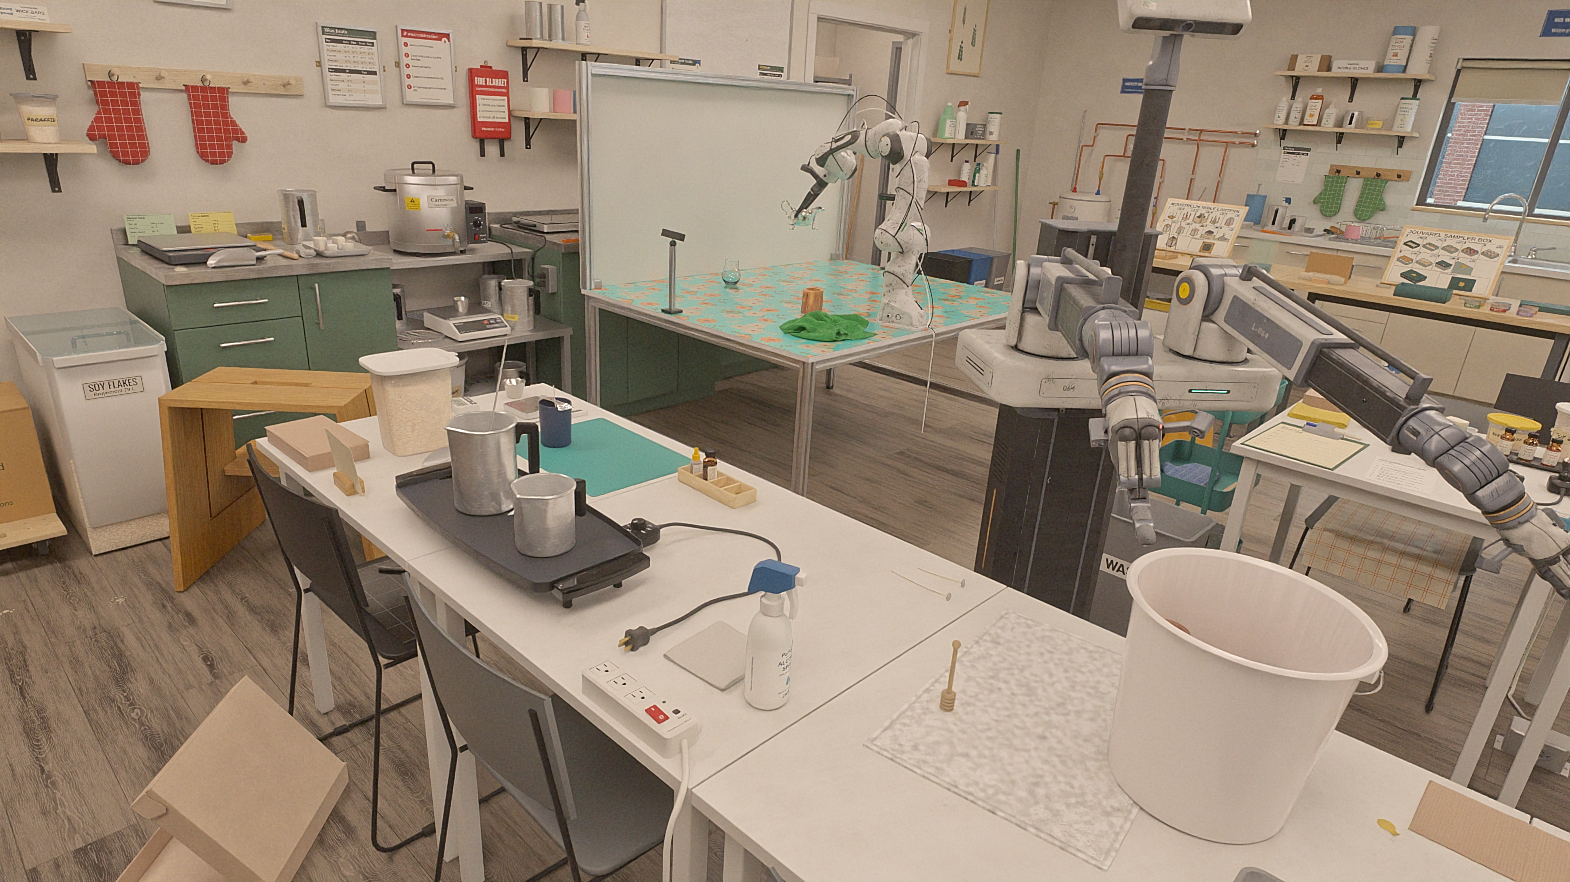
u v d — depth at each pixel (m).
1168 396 1.710
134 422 2.891
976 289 4.322
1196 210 5.145
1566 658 2.033
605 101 3.606
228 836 1.704
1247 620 1.176
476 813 1.754
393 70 3.765
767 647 1.192
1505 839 1.086
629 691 1.196
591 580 1.411
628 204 3.833
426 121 3.924
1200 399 1.721
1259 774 1.000
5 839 1.856
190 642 2.529
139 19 3.115
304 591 2.012
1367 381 1.402
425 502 1.659
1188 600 1.189
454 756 1.556
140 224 3.232
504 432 1.589
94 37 3.043
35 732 2.155
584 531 1.588
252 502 3.122
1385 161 5.962
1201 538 2.673
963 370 1.862
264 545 3.071
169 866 1.814
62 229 3.129
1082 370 1.672
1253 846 1.052
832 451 4.238
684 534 1.715
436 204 3.656
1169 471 3.024
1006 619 1.487
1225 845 1.051
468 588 1.484
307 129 3.594
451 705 1.355
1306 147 6.255
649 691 1.199
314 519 1.632
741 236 4.371
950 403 5.056
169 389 2.944
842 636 1.417
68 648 2.469
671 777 1.108
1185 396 1.715
